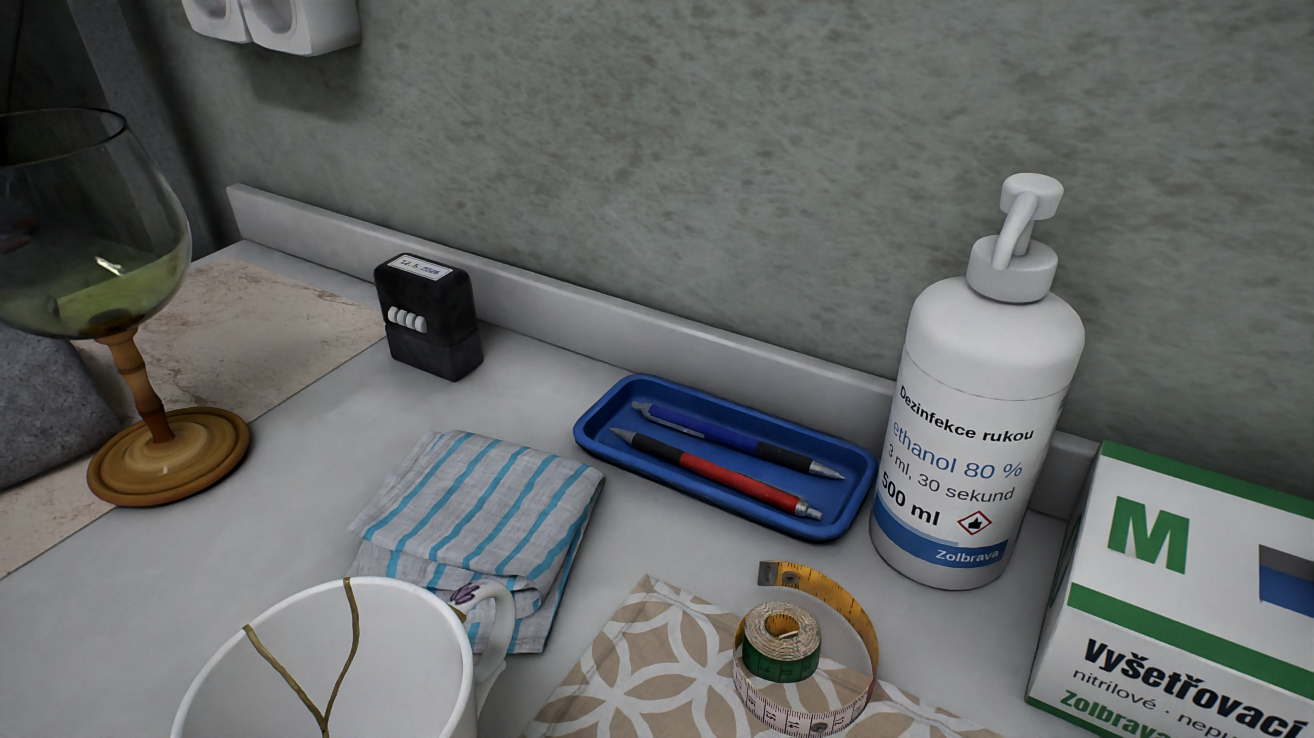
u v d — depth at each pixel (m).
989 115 0.386
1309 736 0.304
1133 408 0.421
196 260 0.746
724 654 0.387
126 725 0.363
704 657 0.386
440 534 0.428
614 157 0.509
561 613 0.408
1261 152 0.341
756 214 0.477
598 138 0.508
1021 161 0.389
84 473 0.493
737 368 0.522
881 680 0.374
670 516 0.462
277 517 0.464
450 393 0.557
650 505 0.469
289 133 0.663
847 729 0.356
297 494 0.479
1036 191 0.321
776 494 0.457
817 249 0.468
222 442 0.502
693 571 0.429
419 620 0.298
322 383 0.567
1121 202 0.376
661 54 0.457
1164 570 0.345
